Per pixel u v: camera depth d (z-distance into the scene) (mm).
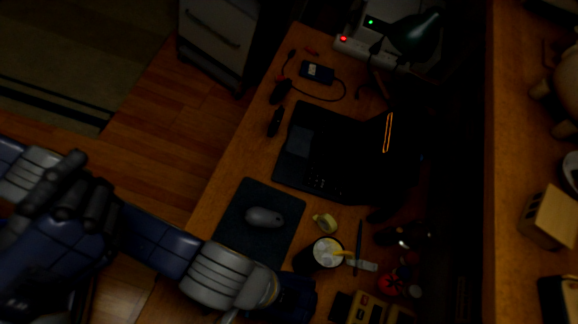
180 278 394
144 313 723
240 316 766
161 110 1814
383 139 977
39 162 471
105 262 313
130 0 2119
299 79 1151
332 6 2611
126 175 1604
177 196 1618
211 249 389
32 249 268
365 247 922
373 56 1243
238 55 1666
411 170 821
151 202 1574
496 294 386
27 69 1726
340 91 1172
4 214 1401
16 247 267
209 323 744
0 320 264
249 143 985
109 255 316
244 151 968
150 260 397
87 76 1793
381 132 1003
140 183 1603
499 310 377
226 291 379
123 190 1568
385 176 887
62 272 285
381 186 880
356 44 1249
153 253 399
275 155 987
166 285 758
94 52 1874
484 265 419
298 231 896
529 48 651
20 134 1570
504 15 687
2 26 1807
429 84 1308
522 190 471
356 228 942
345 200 961
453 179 1013
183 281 387
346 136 1068
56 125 1629
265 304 456
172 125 1788
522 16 703
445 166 1085
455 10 1589
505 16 686
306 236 895
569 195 490
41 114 1634
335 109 1128
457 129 1115
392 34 822
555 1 680
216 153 1776
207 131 1824
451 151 1091
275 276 474
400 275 867
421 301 905
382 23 1365
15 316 274
